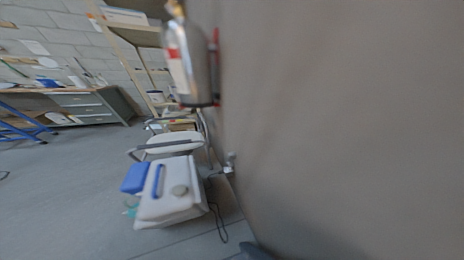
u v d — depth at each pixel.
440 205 0.087
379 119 0.104
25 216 0.718
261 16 0.194
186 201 0.436
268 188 0.341
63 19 1.313
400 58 0.086
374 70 0.099
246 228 0.692
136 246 0.608
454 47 0.069
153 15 1.017
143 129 1.847
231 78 0.370
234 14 0.262
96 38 1.486
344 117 0.127
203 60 0.385
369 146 0.115
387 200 0.113
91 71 1.716
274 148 0.260
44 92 1.289
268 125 0.258
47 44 1.417
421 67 0.080
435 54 0.074
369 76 0.102
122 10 0.657
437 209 0.089
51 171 1.040
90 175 1.012
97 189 0.894
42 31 1.336
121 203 0.804
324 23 0.121
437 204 0.088
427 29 0.074
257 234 0.595
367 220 0.133
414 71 0.082
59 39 1.413
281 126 0.221
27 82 1.622
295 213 0.254
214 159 1.245
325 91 0.137
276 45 0.182
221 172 0.689
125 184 0.495
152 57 1.782
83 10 1.304
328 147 0.151
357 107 0.115
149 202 0.429
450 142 0.078
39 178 0.970
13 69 1.466
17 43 1.353
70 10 1.281
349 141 0.129
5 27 1.254
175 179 0.525
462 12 0.065
